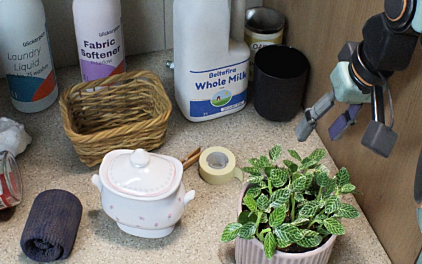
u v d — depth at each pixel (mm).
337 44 709
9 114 828
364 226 687
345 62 514
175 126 820
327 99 541
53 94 840
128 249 650
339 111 735
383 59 457
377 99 471
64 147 778
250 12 881
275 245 500
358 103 535
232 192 725
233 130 817
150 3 905
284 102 797
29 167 745
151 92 816
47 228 600
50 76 817
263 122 833
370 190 679
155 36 951
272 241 498
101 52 807
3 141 730
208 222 686
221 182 732
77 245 651
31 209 633
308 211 503
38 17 746
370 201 683
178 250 652
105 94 802
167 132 809
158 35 952
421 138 549
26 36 741
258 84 800
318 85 791
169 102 751
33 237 595
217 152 756
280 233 491
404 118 576
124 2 888
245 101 844
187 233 672
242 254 561
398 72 574
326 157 780
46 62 796
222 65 769
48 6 847
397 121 591
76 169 746
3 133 728
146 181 602
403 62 466
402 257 619
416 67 538
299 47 838
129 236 665
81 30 786
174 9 748
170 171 620
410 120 565
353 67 500
